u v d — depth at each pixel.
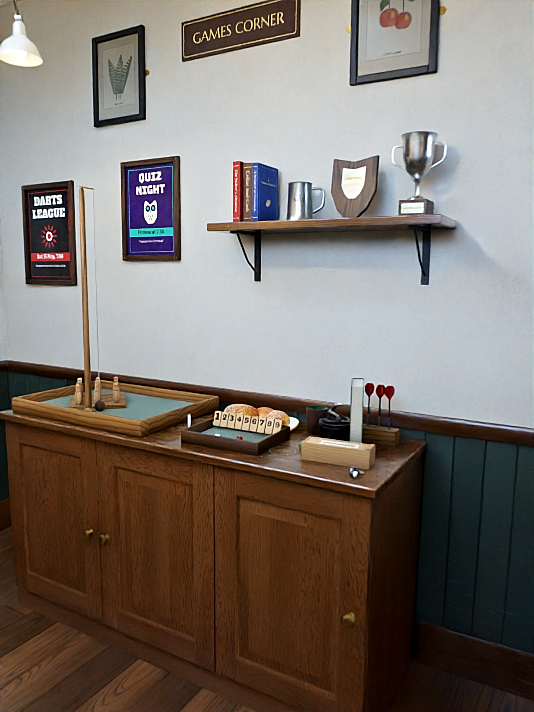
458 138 1.717
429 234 1.788
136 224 2.378
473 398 1.788
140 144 2.326
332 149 1.920
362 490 1.446
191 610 1.820
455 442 1.833
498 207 1.685
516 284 1.686
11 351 2.901
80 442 1.974
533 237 1.648
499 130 1.658
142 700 1.780
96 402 2.032
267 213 1.959
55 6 2.471
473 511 1.830
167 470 1.788
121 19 2.299
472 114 1.689
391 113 1.808
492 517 1.802
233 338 2.212
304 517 1.566
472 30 1.660
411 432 1.902
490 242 1.708
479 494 1.814
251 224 1.882
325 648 1.580
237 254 2.157
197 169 2.201
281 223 1.826
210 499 1.716
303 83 1.943
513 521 1.771
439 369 1.830
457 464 1.838
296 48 1.940
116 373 2.547
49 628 2.136
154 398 2.351
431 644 1.936
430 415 1.854
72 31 2.439
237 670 1.746
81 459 1.983
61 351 2.712
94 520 1.988
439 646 1.922
